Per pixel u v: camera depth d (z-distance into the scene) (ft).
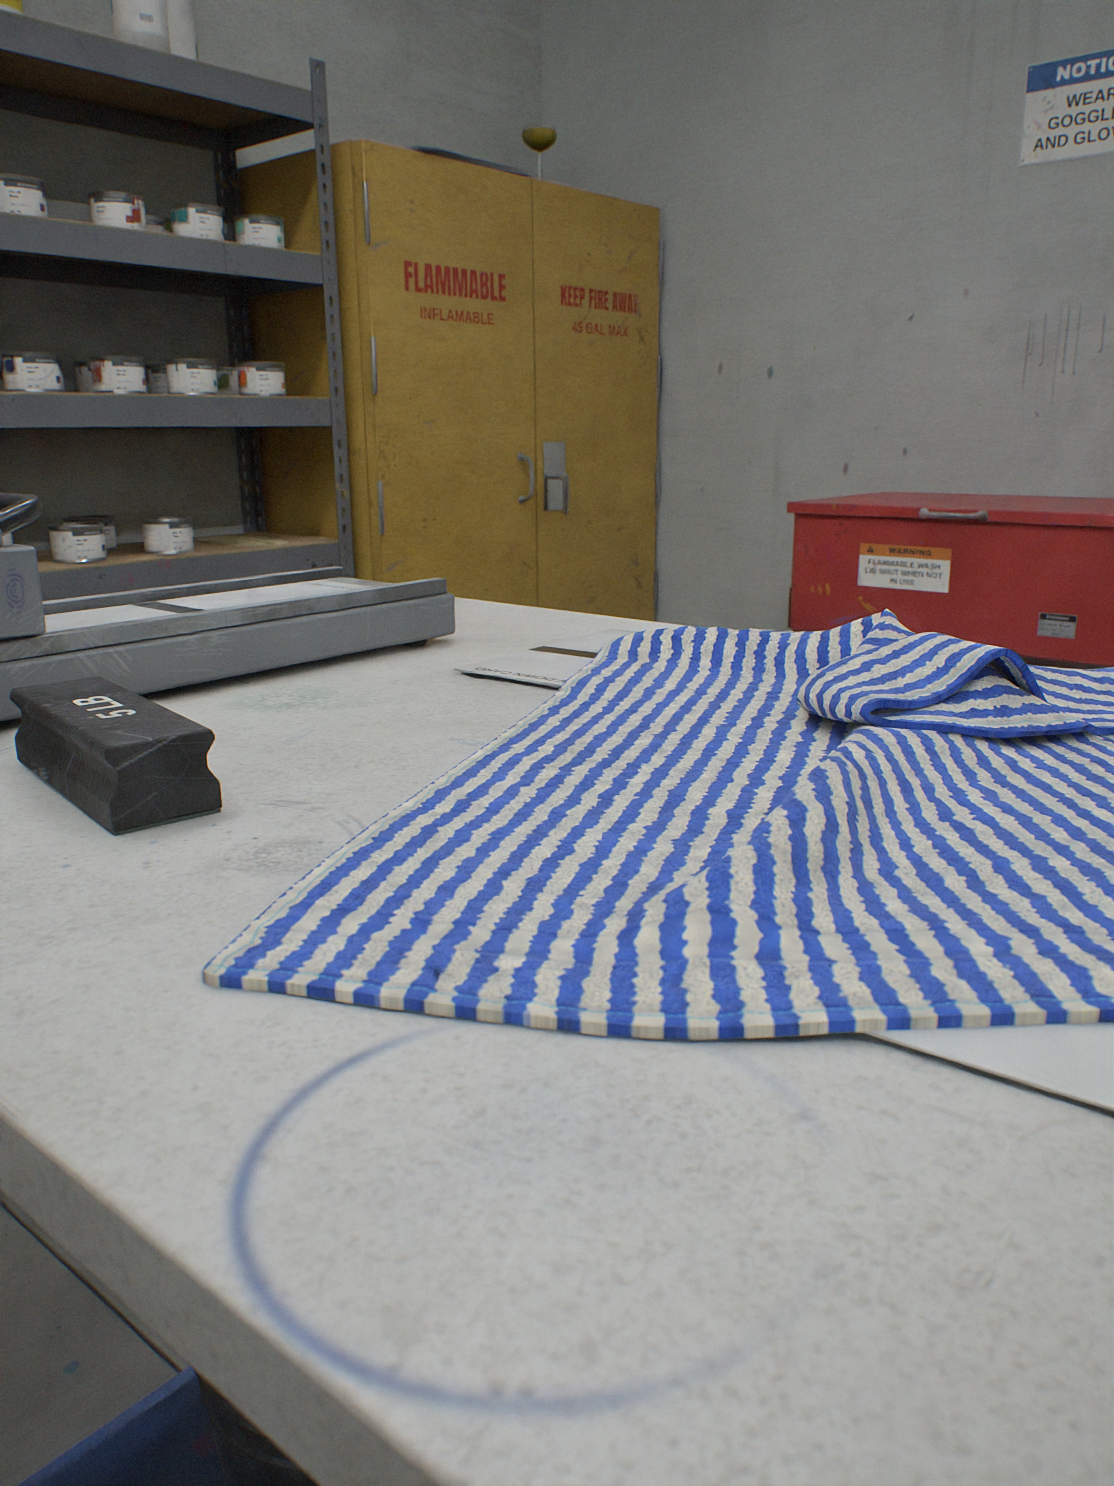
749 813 1.608
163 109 8.064
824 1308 0.729
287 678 2.602
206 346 8.898
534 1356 0.694
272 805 1.720
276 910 1.306
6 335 7.757
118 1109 0.951
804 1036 1.054
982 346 8.953
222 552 7.895
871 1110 0.940
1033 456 8.874
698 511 10.988
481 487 9.316
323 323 8.518
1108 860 1.422
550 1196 0.838
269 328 8.945
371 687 2.503
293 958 1.186
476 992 1.111
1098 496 8.628
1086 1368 0.681
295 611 2.632
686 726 2.079
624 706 2.243
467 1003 1.090
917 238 9.107
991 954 1.160
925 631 7.768
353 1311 0.731
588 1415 0.652
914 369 9.340
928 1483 0.608
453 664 2.739
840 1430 0.641
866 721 1.865
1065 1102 0.948
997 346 8.879
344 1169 0.871
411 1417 0.652
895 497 8.585
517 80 10.900
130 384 7.312
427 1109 0.947
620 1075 0.994
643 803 1.662
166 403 7.392
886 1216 0.814
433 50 10.086
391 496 8.608
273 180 8.551
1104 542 6.909
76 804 1.711
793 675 2.457
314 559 8.495
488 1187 0.849
